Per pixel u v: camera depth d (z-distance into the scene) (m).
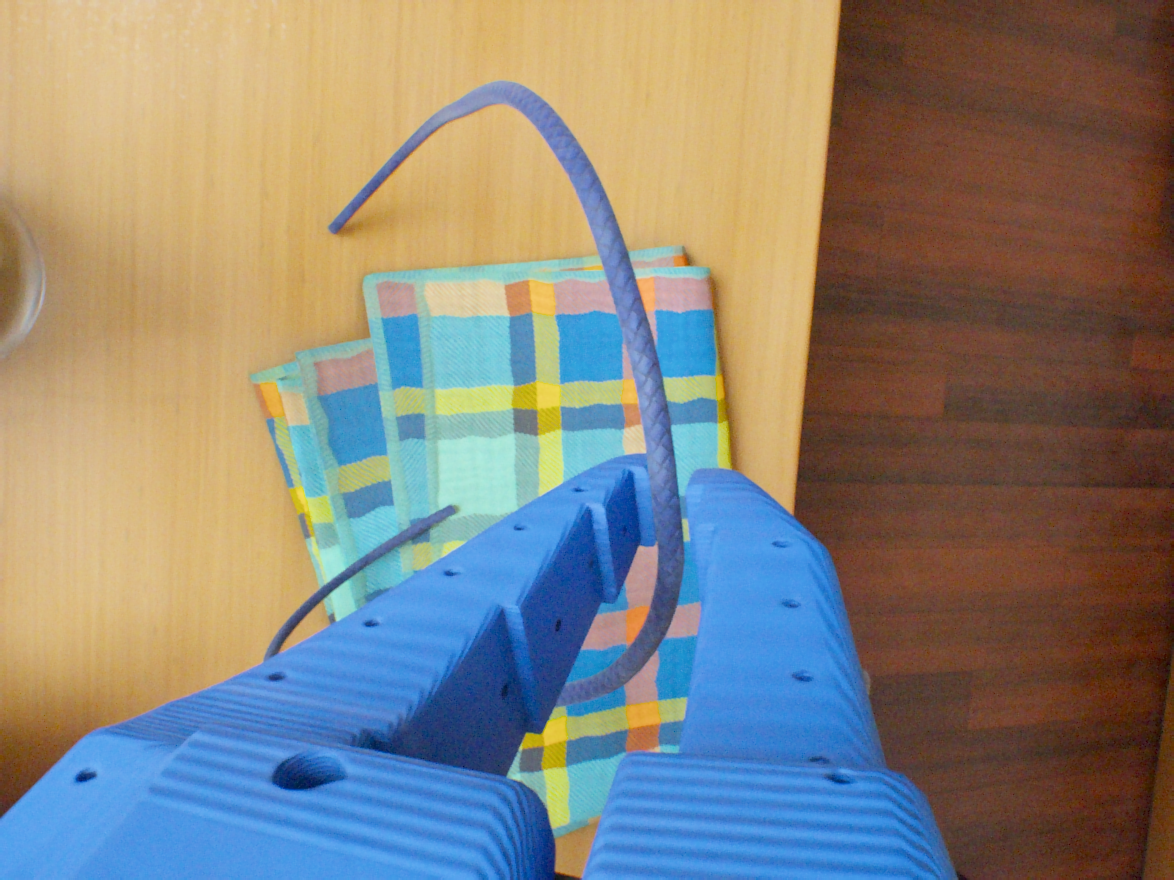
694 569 0.335
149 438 0.281
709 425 0.330
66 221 0.267
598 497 0.107
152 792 0.055
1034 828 1.590
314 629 0.304
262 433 0.291
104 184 0.269
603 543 0.108
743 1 0.330
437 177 0.301
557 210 0.316
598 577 0.110
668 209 0.330
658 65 0.322
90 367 0.273
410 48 0.294
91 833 0.061
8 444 0.268
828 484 1.371
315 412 0.287
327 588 0.279
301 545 0.299
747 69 0.334
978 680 1.509
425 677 0.081
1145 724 1.655
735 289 0.342
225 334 0.285
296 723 0.075
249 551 0.294
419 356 0.297
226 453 0.289
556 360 0.312
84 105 0.265
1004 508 1.488
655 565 0.333
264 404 0.289
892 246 1.362
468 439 0.304
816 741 0.070
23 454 0.270
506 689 0.093
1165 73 1.503
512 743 0.095
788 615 0.084
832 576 0.090
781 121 0.341
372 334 0.293
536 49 0.307
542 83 0.309
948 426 1.433
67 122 0.264
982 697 1.516
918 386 1.405
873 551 1.411
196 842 0.051
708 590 0.089
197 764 0.058
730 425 0.348
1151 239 1.532
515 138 0.308
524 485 0.313
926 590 1.453
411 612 0.090
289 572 0.299
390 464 0.298
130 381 0.277
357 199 0.279
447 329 0.299
